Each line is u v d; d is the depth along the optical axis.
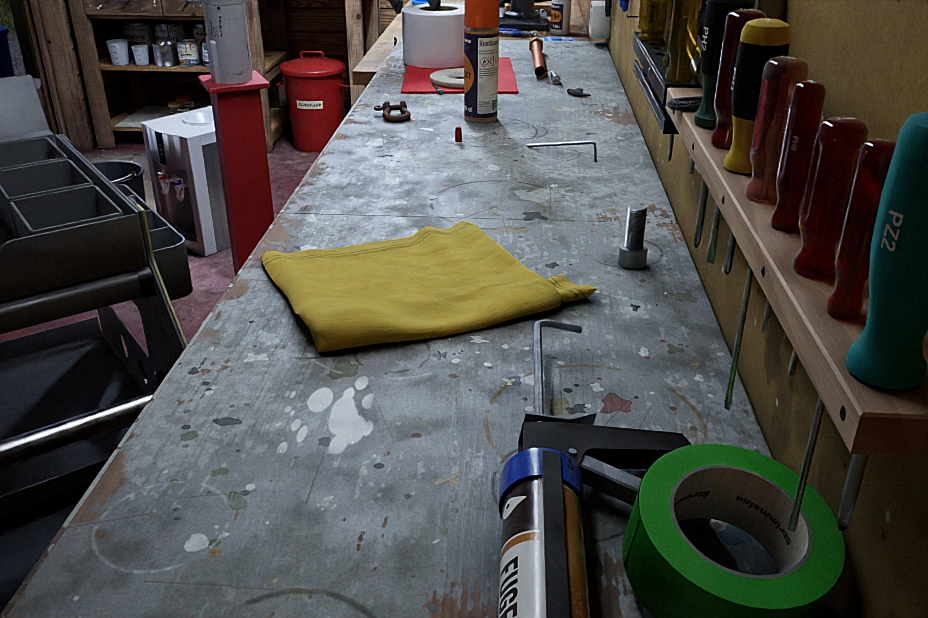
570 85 1.647
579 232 1.010
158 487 0.603
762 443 0.650
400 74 1.725
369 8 4.528
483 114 1.410
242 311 0.834
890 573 0.440
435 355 0.761
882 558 0.450
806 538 0.488
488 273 0.890
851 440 0.319
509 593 0.459
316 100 4.289
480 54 1.364
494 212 1.065
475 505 0.587
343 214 1.059
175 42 4.475
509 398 0.702
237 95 1.984
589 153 1.275
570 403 0.696
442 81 1.611
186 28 4.699
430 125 1.404
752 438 0.655
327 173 1.193
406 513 0.580
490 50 1.365
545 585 0.447
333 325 0.758
